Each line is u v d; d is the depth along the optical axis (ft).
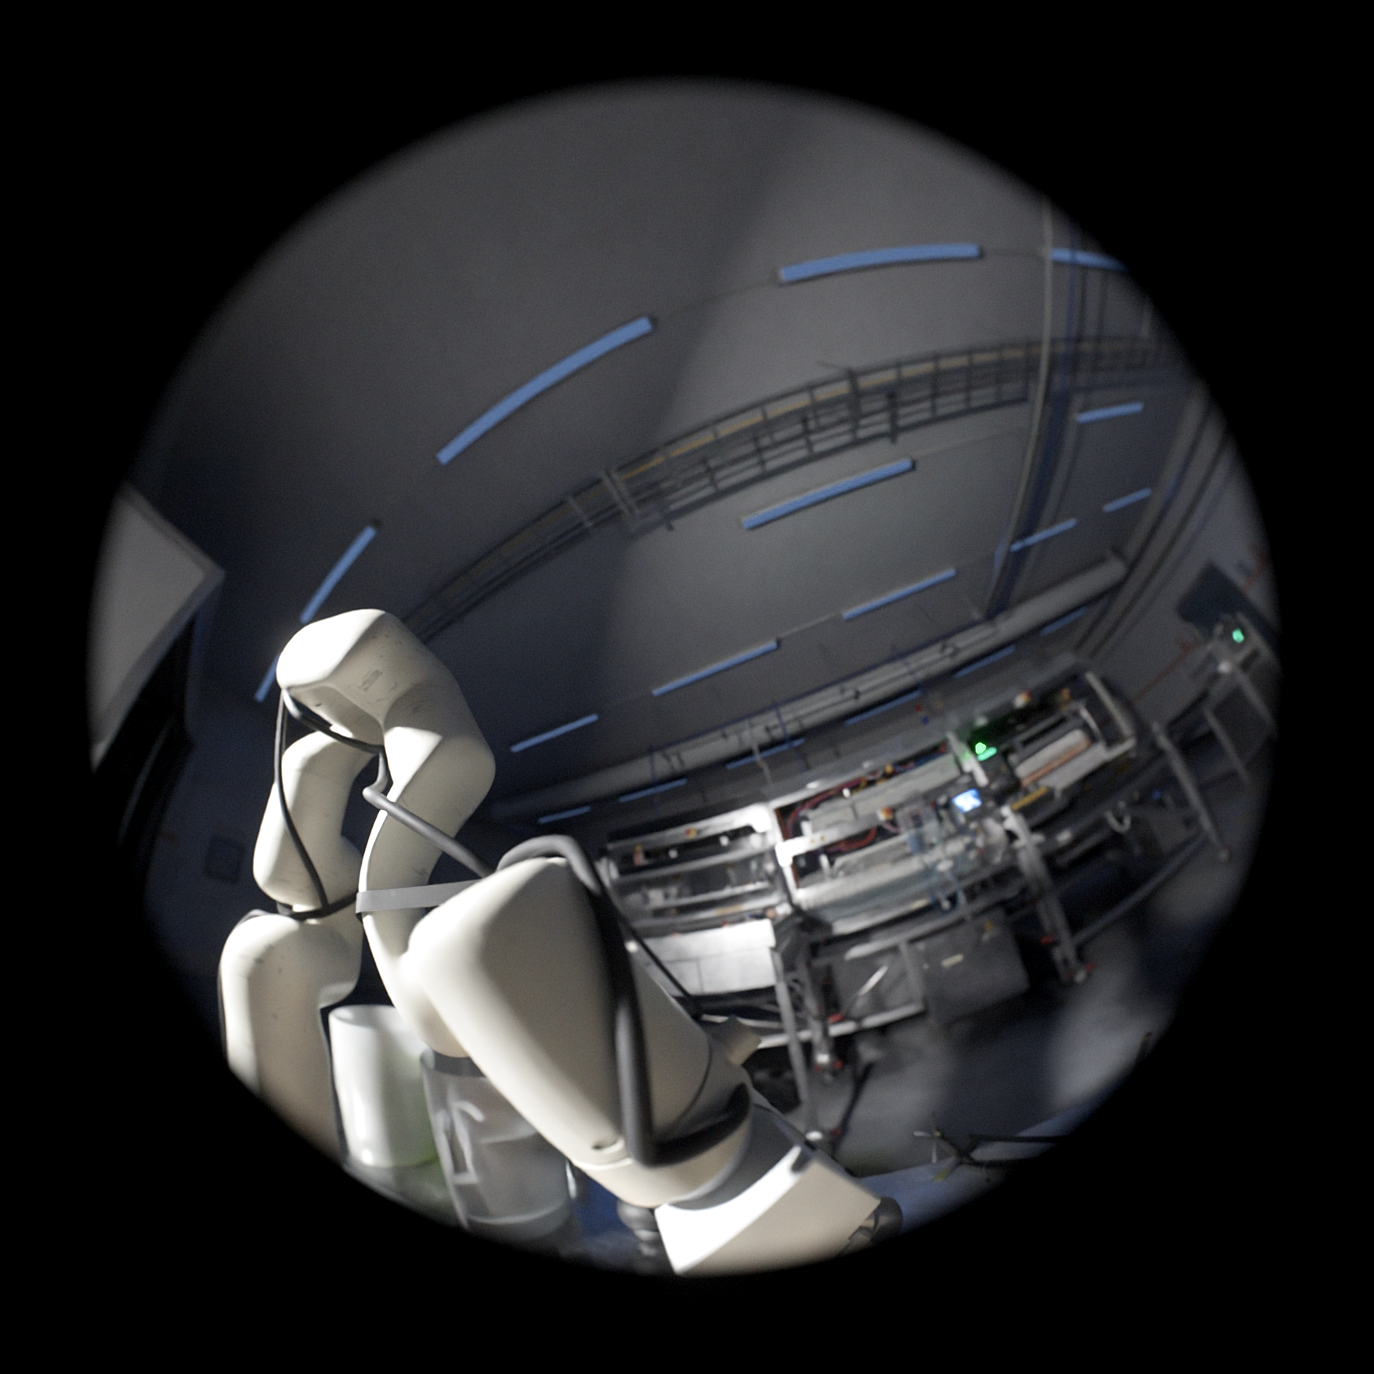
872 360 5.197
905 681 13.348
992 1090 1.680
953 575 10.832
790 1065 4.346
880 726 20.970
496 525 7.069
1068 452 6.577
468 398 4.788
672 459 6.736
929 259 3.242
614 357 4.877
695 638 11.393
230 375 2.120
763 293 4.163
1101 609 13.146
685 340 4.806
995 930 4.001
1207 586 11.237
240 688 8.127
